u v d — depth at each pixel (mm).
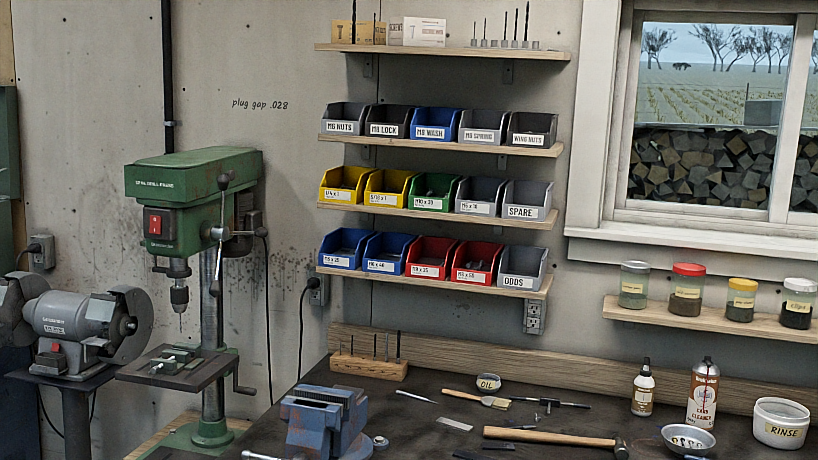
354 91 2175
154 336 2529
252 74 2251
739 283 1896
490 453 1769
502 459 1745
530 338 2173
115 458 2674
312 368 2202
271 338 2407
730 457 1794
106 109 2412
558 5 1979
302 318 2363
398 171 2158
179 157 2003
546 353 2142
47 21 2409
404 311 2264
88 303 2293
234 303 2420
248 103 2273
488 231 2146
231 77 2272
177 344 2092
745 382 1999
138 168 1885
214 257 2145
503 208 1930
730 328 1870
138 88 2365
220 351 2197
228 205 2130
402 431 1856
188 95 2323
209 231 1992
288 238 2323
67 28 2394
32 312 2303
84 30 2378
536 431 1832
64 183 2510
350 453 1702
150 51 2329
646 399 1967
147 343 2380
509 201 2026
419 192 2092
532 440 1817
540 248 2089
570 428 1904
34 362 2413
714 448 1833
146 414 2600
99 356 2242
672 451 1799
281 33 2202
